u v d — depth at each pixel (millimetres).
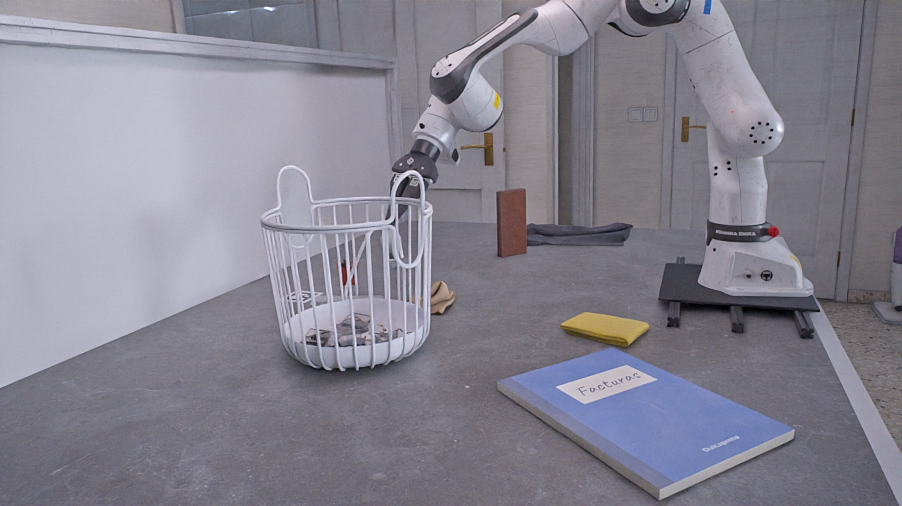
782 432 794
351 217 1253
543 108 2859
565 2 1237
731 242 1308
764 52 3516
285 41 3288
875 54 3322
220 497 733
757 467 747
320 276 1674
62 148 1144
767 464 752
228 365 1113
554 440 825
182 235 1421
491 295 1449
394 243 999
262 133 1664
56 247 1142
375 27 2968
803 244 3659
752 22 3516
